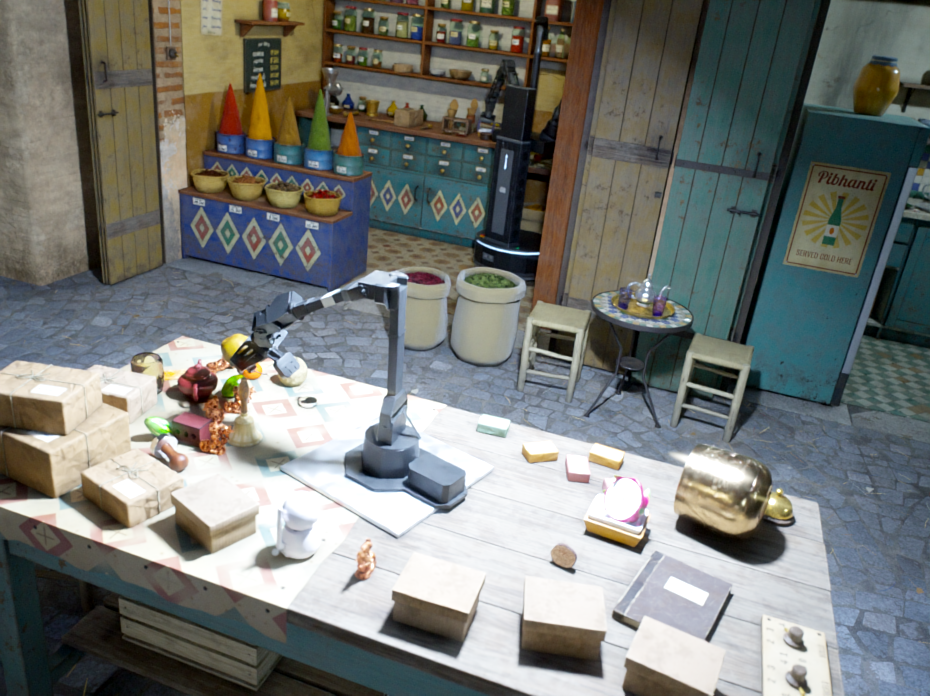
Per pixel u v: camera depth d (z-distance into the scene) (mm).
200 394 1966
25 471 1579
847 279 3916
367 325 4553
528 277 5482
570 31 5880
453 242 6236
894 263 5018
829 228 3860
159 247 4997
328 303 1655
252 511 1502
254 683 1885
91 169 4737
